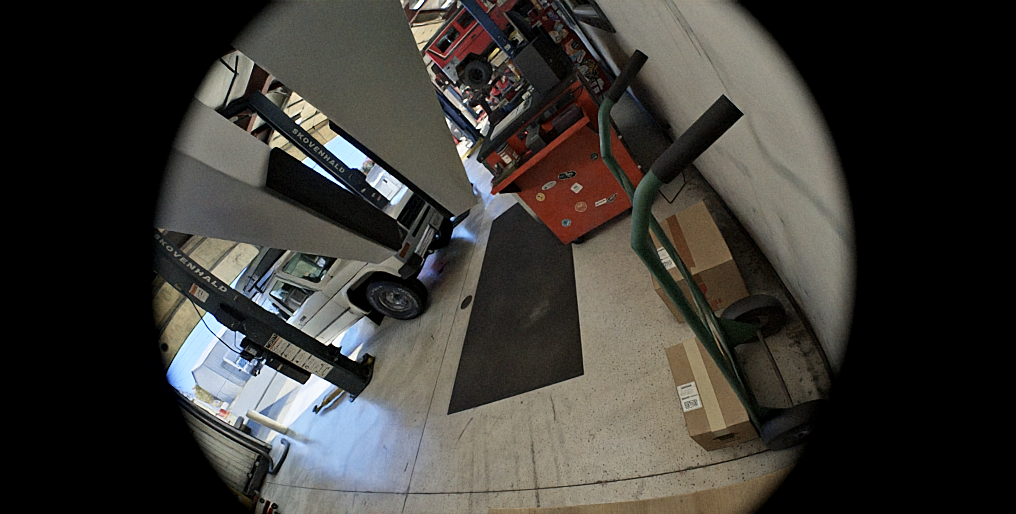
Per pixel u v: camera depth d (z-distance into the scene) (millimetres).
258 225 51
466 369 2499
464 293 3442
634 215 421
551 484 1407
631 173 1907
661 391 1331
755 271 1334
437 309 3703
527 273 2750
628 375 1497
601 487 1242
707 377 1028
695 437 951
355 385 3827
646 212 407
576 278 2241
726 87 605
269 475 4519
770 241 1007
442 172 56
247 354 3296
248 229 50
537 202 2123
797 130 407
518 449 1672
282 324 3463
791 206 625
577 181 1987
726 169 1088
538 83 1696
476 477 1741
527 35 1735
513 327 2403
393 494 2140
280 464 4345
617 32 1461
